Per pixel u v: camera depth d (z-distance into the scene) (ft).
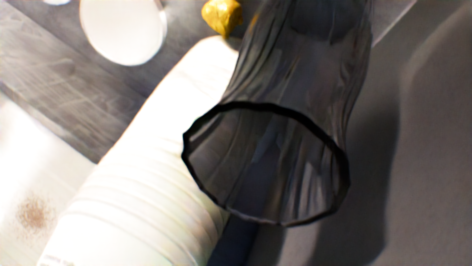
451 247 0.487
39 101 1.177
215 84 0.960
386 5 0.911
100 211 0.659
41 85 1.214
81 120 1.226
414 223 0.621
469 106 0.641
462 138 0.617
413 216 0.637
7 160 1.108
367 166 0.932
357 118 1.178
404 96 0.953
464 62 0.733
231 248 1.360
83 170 1.249
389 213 0.718
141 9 1.144
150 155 0.761
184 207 0.718
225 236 1.378
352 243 0.777
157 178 0.732
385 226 0.703
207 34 1.161
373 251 0.687
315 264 0.862
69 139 1.195
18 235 0.994
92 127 1.233
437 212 0.575
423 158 0.715
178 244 0.676
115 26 1.219
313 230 0.989
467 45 0.749
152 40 1.211
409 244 0.597
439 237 0.531
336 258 0.796
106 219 0.636
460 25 0.824
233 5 1.000
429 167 0.677
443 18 0.946
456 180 0.572
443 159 0.645
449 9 0.930
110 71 1.395
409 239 0.606
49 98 1.205
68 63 1.327
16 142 1.163
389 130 0.930
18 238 0.989
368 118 1.098
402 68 1.061
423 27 1.060
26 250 0.983
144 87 1.391
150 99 0.982
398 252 0.612
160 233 0.665
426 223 0.587
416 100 0.877
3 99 1.216
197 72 0.994
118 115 1.314
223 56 1.062
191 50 1.168
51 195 1.135
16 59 1.211
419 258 0.547
